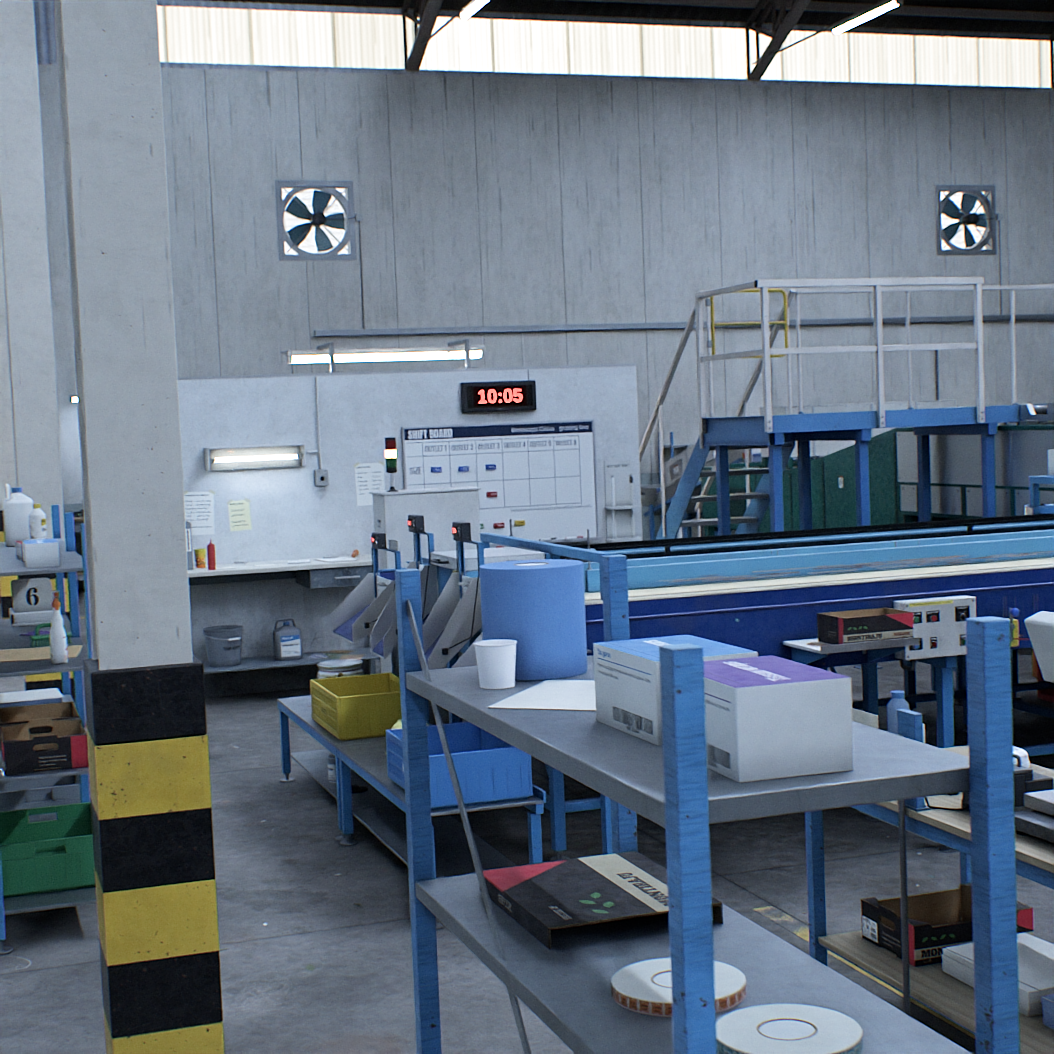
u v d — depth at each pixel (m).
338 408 11.797
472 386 12.041
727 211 22.838
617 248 22.349
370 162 21.218
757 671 2.196
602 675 2.513
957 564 7.700
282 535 11.713
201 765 4.565
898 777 2.087
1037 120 24.349
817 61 23.225
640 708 2.384
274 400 11.649
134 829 4.515
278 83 20.798
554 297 22.098
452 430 12.048
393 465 8.939
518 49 21.830
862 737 2.336
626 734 2.430
